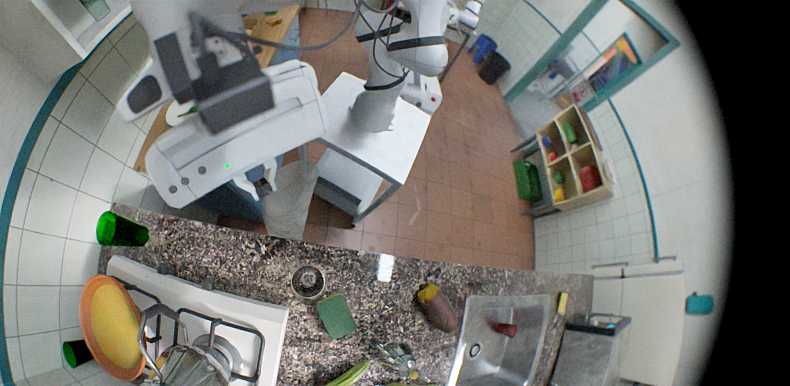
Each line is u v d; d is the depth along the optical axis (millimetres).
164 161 161
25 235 213
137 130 579
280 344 381
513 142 1596
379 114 599
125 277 410
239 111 101
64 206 339
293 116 199
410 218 1416
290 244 495
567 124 784
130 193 616
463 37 1899
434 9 244
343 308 428
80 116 329
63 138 294
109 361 289
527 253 1313
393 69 453
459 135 1589
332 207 1443
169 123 587
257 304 416
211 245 496
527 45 1073
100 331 310
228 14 105
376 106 569
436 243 1370
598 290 366
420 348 425
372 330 443
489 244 1352
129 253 491
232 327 373
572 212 891
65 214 345
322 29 1973
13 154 156
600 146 525
